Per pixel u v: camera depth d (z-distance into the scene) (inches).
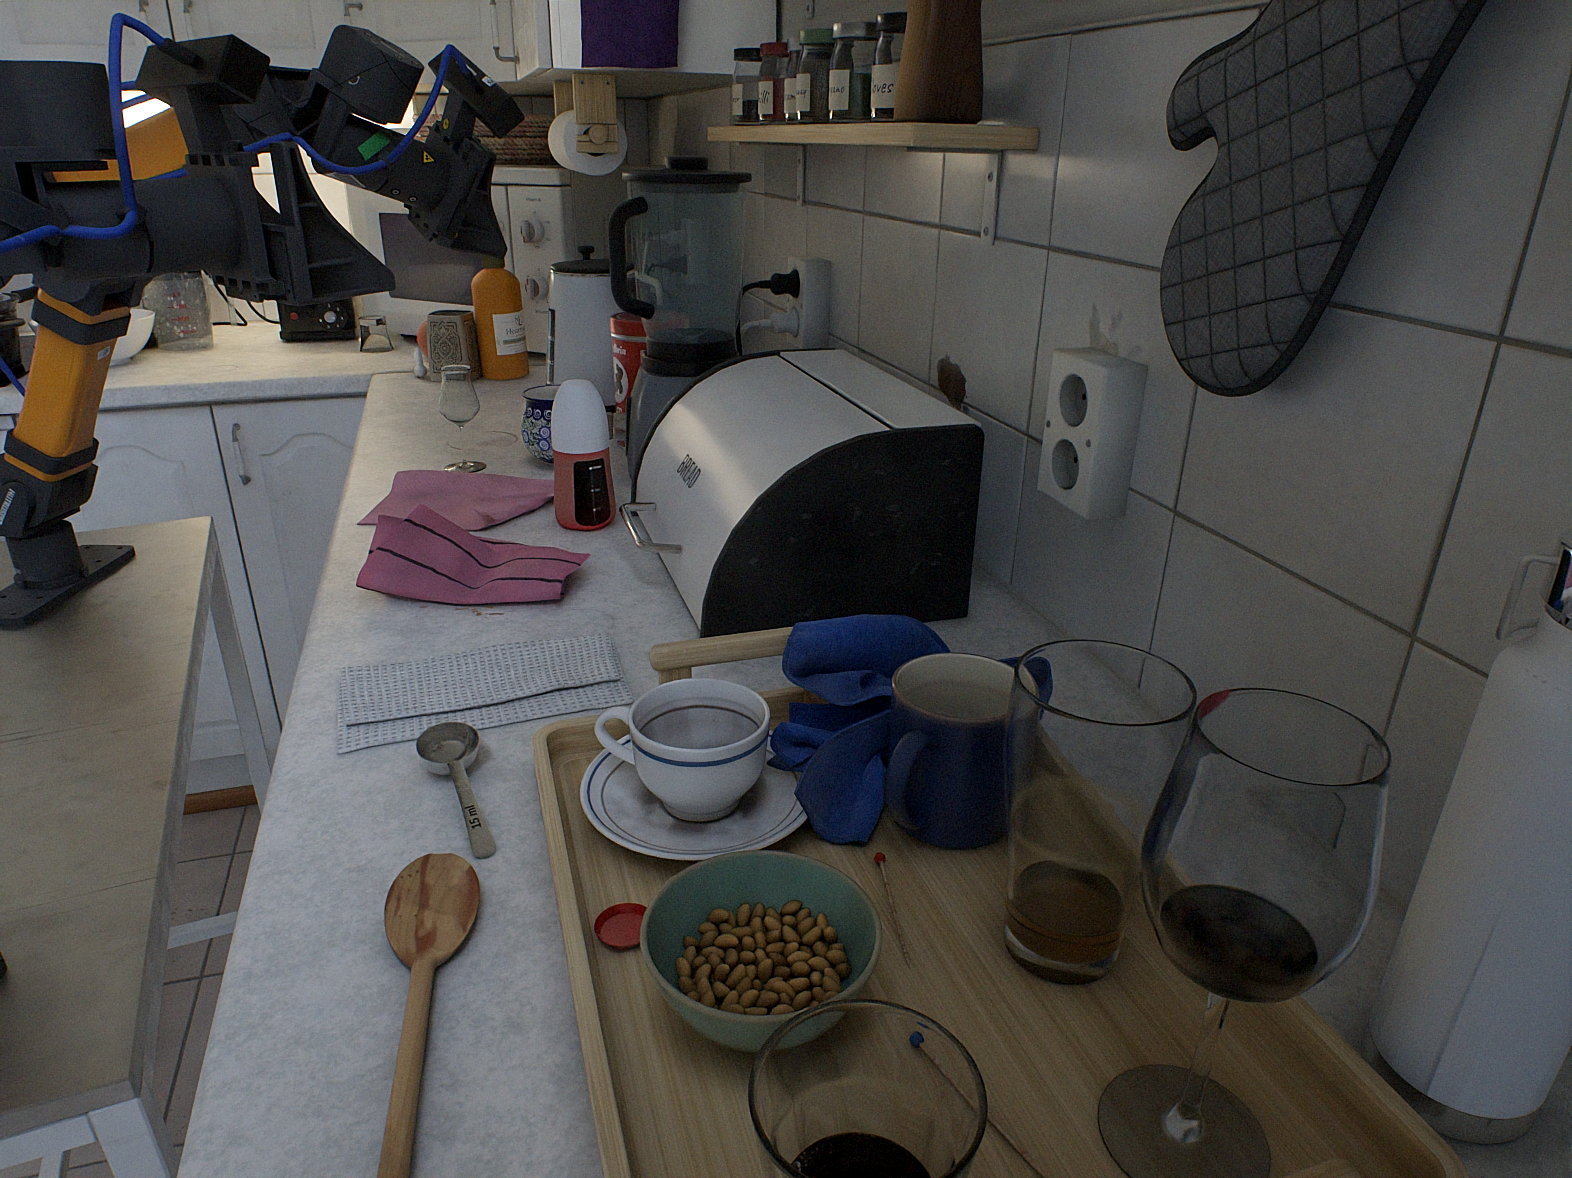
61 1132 20.45
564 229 68.94
